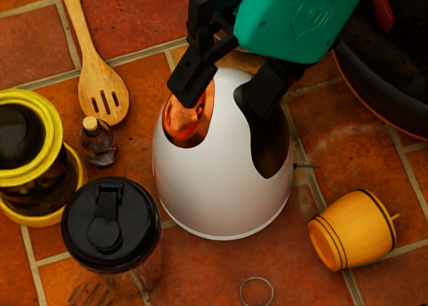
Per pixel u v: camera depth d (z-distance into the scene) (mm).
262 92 691
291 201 979
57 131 864
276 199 905
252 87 698
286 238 964
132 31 1068
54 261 965
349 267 950
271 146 820
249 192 847
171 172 848
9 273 961
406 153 996
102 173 1001
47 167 848
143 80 1043
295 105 1022
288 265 952
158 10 1078
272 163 836
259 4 580
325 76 1034
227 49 608
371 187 982
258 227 960
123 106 1013
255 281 947
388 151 997
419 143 1001
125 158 1006
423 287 938
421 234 959
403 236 959
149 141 1013
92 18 1077
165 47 1061
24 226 981
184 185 847
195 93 621
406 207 972
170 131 820
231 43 605
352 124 1011
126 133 1018
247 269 952
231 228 917
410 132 970
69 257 966
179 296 944
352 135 1006
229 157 797
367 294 937
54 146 859
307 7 602
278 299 939
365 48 886
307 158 999
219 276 951
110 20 1075
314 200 980
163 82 1041
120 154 1008
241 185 832
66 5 1072
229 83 785
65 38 1069
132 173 999
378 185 982
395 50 883
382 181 984
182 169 827
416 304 931
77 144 1015
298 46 627
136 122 1023
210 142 787
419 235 959
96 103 1034
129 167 1002
